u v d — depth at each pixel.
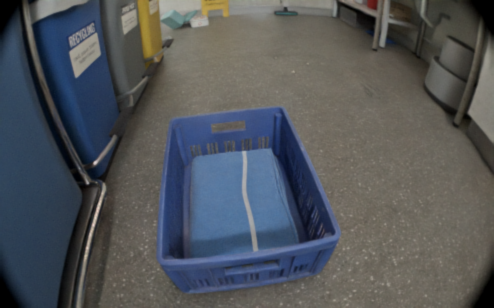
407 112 0.956
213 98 1.039
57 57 0.413
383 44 1.626
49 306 0.256
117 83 0.866
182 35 1.866
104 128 0.698
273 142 0.734
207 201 0.557
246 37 1.703
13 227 0.228
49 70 0.410
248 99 1.023
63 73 0.449
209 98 1.041
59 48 0.410
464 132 0.853
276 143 0.720
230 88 1.100
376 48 1.557
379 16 1.381
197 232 0.500
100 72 0.647
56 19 0.365
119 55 0.800
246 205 0.550
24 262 0.233
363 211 0.605
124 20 0.774
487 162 0.687
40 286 0.254
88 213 0.486
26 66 0.267
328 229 0.415
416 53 1.658
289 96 1.035
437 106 1.015
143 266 0.509
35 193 0.303
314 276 0.488
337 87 1.102
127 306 0.429
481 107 0.657
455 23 1.062
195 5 2.311
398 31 1.854
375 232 0.554
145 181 0.708
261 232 0.500
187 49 1.561
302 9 2.405
